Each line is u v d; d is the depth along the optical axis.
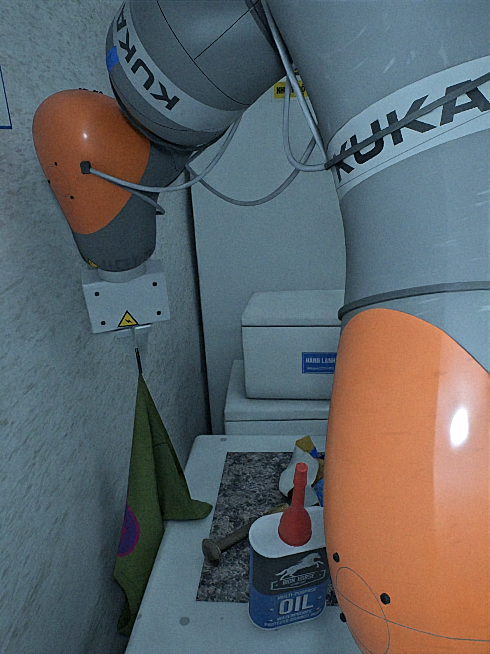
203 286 1.673
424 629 0.217
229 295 1.675
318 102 0.301
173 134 0.473
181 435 1.472
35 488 0.660
